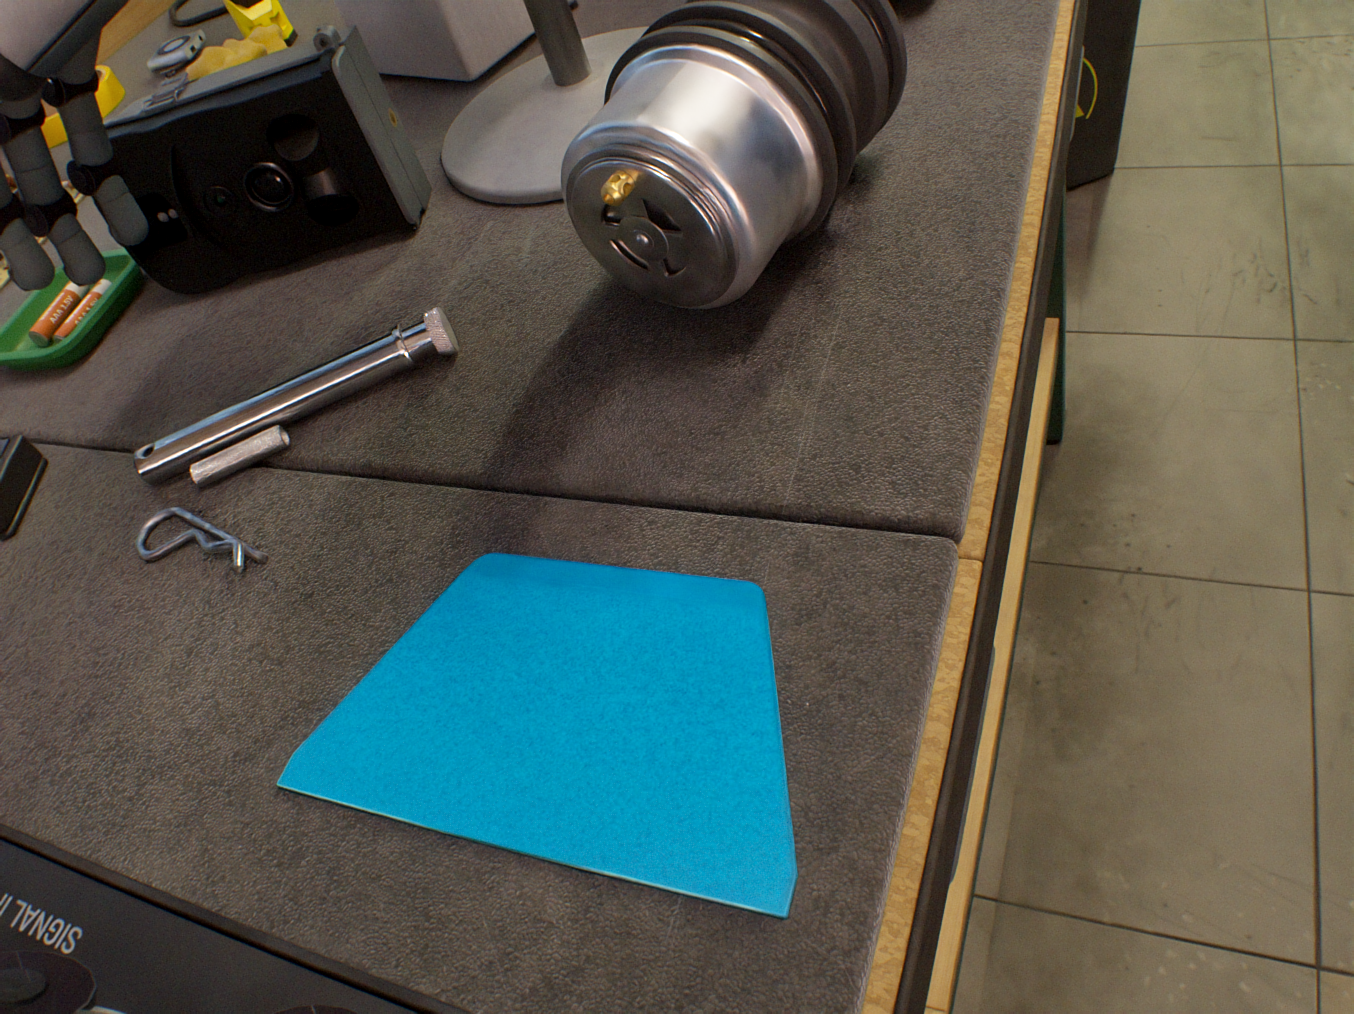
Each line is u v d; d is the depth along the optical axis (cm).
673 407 33.8
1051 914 92.8
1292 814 92.1
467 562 31.7
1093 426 128.9
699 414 33.2
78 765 30.6
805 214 34.7
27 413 46.0
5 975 9.6
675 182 30.3
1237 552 111.6
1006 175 37.2
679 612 28.0
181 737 30.2
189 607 34.0
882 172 39.4
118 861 27.8
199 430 38.0
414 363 38.3
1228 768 96.7
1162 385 130.1
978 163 38.1
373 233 45.7
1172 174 157.0
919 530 28.3
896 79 36.7
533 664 28.2
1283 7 179.8
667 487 31.5
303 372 38.4
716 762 24.7
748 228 31.1
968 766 26.7
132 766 30.0
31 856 26.1
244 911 25.7
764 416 32.4
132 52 80.6
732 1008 21.0
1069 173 157.9
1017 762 103.3
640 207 31.8
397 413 37.8
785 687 25.8
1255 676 101.8
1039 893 94.3
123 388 44.8
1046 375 107.7
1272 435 120.3
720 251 31.6
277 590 33.3
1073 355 137.8
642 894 23.2
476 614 29.9
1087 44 140.9
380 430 37.4
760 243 31.7
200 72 62.0
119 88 73.0
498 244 43.6
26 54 25.2
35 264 32.9
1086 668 107.9
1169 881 91.6
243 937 23.3
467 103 54.3
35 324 48.8
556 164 44.5
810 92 32.3
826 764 24.1
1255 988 83.8
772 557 28.6
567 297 39.6
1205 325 134.7
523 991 22.4
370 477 36.5
